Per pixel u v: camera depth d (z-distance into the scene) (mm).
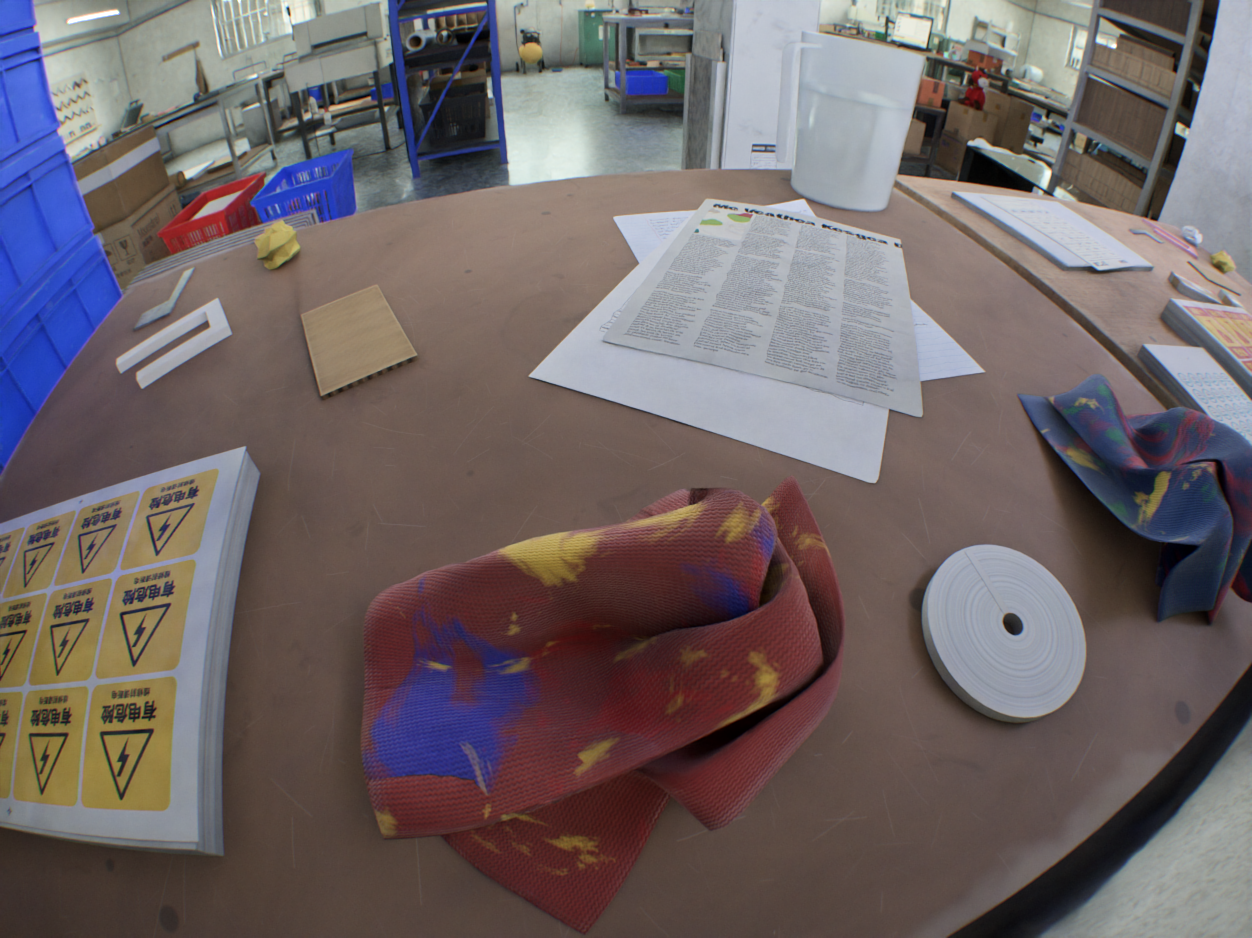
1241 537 181
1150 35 1377
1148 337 422
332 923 129
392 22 2211
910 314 396
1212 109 1015
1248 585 196
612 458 286
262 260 484
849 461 286
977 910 133
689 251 451
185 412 312
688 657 164
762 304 392
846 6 6977
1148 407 336
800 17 862
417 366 340
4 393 334
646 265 432
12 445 347
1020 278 474
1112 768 160
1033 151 4221
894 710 193
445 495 267
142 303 447
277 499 261
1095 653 200
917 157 3162
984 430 307
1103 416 279
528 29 6009
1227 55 827
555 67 6856
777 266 437
